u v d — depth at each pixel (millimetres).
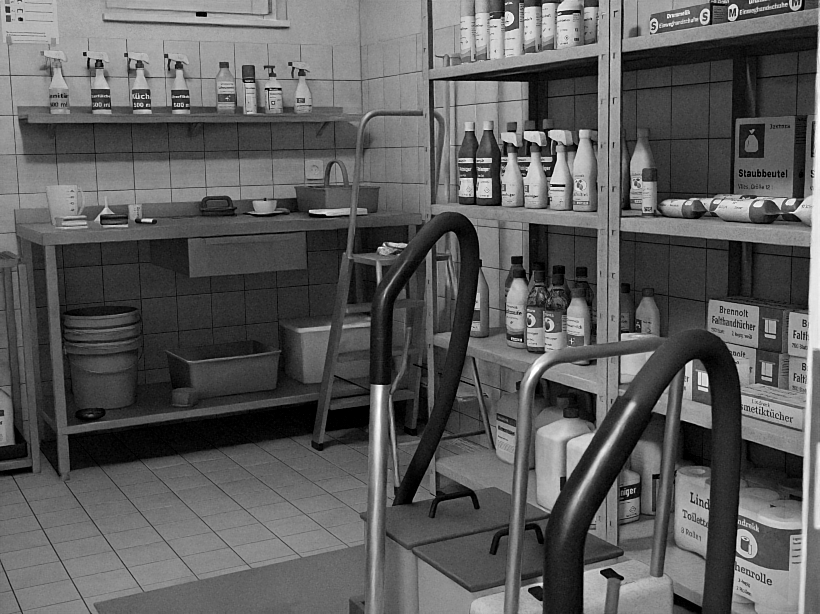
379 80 4701
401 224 4338
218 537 3249
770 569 2319
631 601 1674
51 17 4203
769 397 2342
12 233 4230
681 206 2542
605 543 1823
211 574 2963
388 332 1717
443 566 1736
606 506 2766
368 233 4928
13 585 2917
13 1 4132
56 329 3775
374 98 4758
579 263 3534
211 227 3965
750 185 2704
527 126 3373
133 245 4460
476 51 3299
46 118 4010
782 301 2782
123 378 4079
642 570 1735
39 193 4261
